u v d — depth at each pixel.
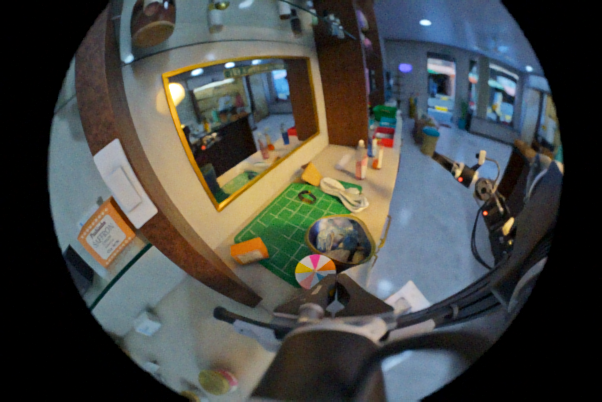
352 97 0.749
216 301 0.273
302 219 0.512
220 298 0.283
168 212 0.152
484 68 1.446
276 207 0.579
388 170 0.663
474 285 0.110
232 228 0.494
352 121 0.825
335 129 0.914
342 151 0.886
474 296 0.080
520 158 0.436
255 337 0.057
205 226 0.401
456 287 0.560
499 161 1.472
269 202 0.613
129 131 0.117
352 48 0.593
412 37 2.462
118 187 0.065
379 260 1.045
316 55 0.705
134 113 0.184
